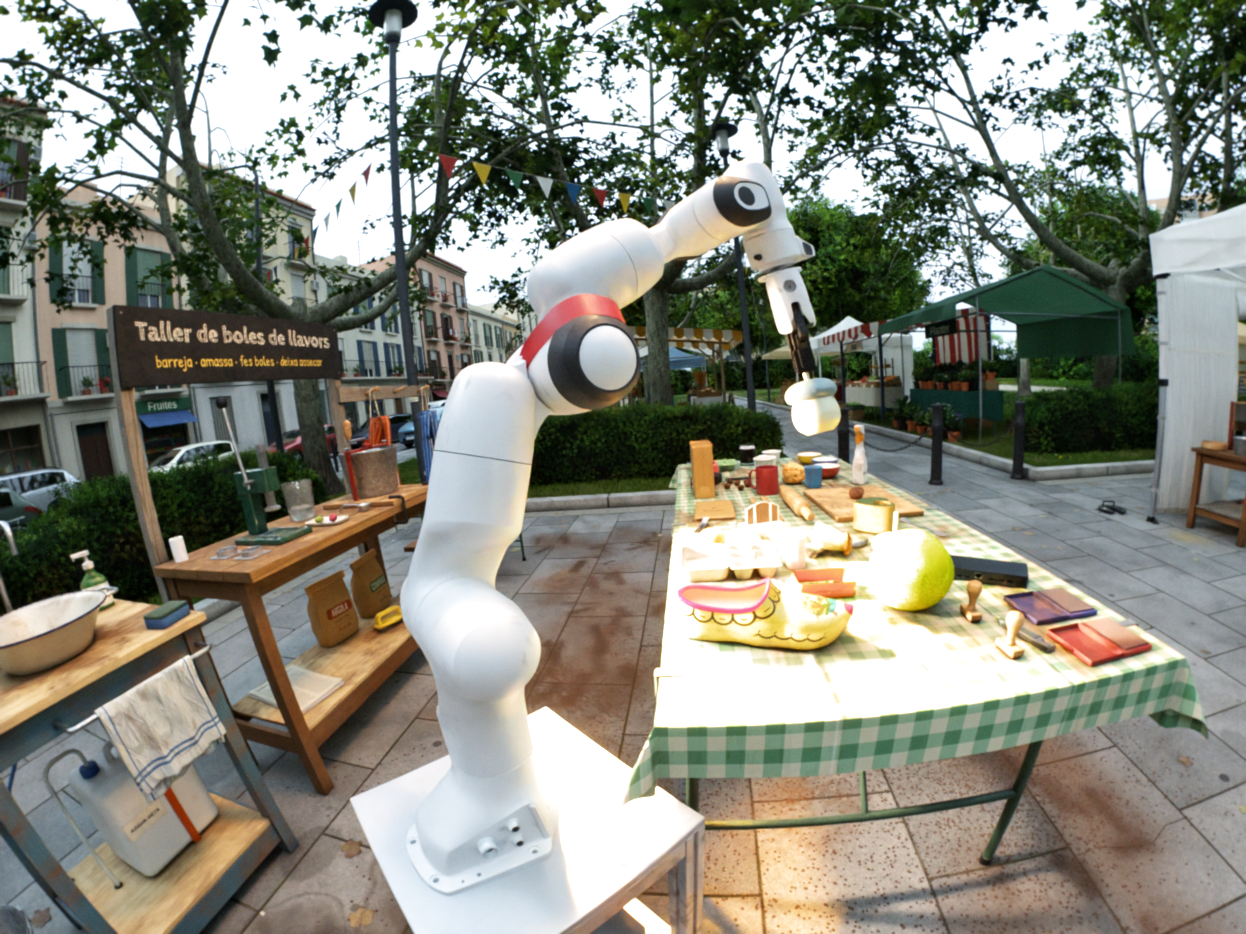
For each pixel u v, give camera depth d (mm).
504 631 432
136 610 899
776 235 674
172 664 805
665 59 4040
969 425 7374
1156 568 1771
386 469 1834
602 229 535
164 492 2887
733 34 3651
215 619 2602
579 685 1819
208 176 3783
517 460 495
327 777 1251
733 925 789
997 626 620
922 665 575
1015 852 753
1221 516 1819
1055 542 2410
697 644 736
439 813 516
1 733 412
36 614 694
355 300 6235
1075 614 574
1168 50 2571
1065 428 4304
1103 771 854
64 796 992
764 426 5012
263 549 1247
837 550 1052
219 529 3428
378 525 1712
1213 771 656
